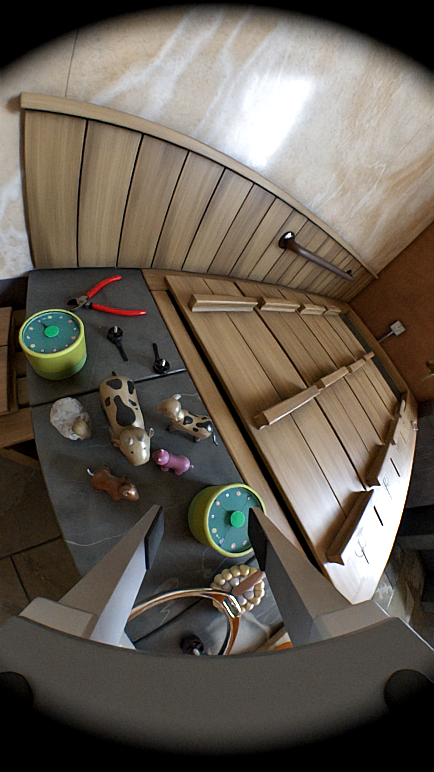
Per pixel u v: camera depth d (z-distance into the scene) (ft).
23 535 1.349
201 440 1.026
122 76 0.395
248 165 1.084
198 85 0.533
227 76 0.511
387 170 1.327
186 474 0.902
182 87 0.525
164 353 1.206
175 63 0.404
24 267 1.015
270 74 0.519
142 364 1.099
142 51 0.315
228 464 1.020
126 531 0.669
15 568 1.145
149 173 0.899
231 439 1.108
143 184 0.947
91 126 0.541
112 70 0.354
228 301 1.548
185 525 0.777
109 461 0.783
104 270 1.349
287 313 2.206
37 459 1.378
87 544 0.580
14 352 1.039
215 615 0.597
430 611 2.400
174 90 0.530
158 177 0.944
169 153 0.831
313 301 2.973
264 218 1.562
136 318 1.248
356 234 2.286
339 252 2.513
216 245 1.659
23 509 1.476
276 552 0.198
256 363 1.469
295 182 1.319
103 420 0.858
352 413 1.777
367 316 4.427
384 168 1.299
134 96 0.501
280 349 1.723
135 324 1.219
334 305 3.743
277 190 1.271
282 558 0.185
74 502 0.639
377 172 1.343
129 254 1.364
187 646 0.467
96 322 1.097
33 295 0.977
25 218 0.776
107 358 1.019
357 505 1.170
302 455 1.214
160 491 0.812
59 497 0.621
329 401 1.675
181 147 0.821
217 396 1.219
